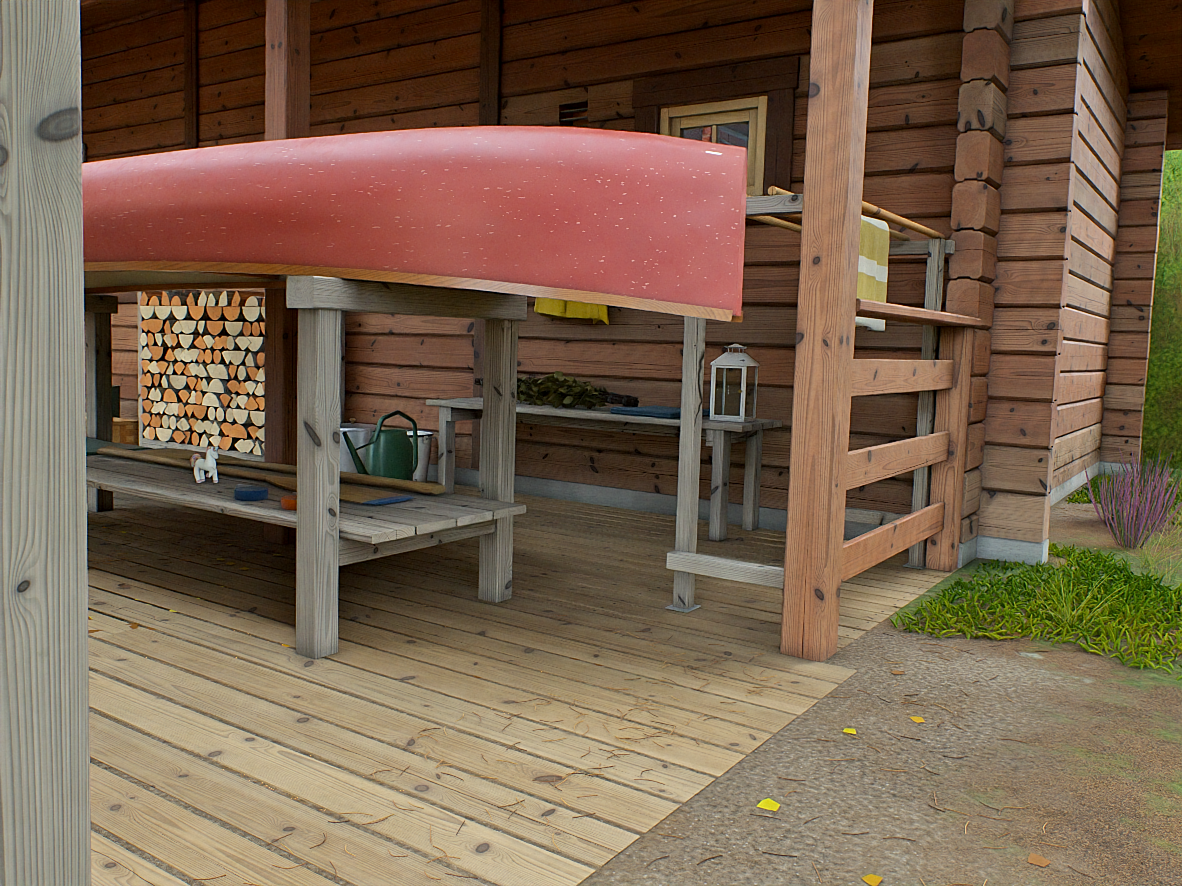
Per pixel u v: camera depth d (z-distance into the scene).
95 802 1.518
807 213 2.277
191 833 1.434
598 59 4.381
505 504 2.651
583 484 4.554
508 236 2.032
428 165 2.102
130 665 2.137
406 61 5.034
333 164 2.205
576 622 2.577
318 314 2.150
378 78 5.153
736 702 2.032
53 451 0.704
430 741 1.787
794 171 3.894
